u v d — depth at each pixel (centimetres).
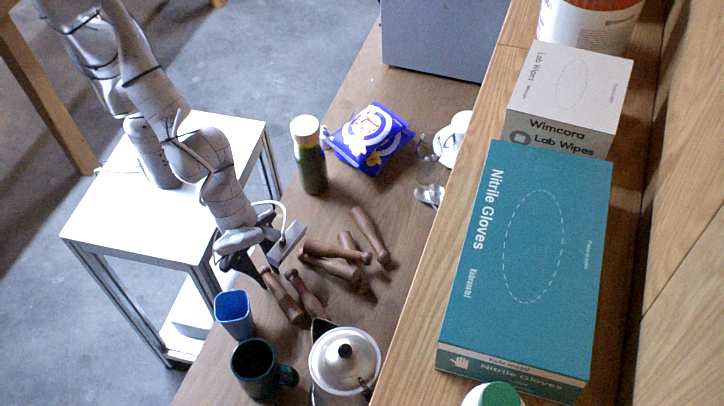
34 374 215.7
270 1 334.4
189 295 202.4
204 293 154.6
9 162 274.5
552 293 55.2
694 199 48.4
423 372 58.2
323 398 101.6
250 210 113.3
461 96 158.4
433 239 66.8
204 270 146.3
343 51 307.7
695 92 57.4
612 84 68.3
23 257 244.5
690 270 44.7
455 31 148.7
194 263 142.5
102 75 114.2
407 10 148.7
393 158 147.3
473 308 54.7
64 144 251.8
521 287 55.7
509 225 59.6
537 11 88.6
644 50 82.8
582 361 51.4
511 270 56.7
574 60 70.9
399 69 165.4
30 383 213.8
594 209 60.3
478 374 56.2
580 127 64.9
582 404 55.8
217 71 303.4
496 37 146.0
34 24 332.0
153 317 226.4
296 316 120.8
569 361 51.5
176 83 299.7
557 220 59.7
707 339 37.7
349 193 141.8
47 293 234.4
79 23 102.7
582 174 62.8
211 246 148.2
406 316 61.7
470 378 57.4
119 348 219.8
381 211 138.4
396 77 163.6
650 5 88.2
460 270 57.0
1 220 255.8
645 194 68.1
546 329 53.2
